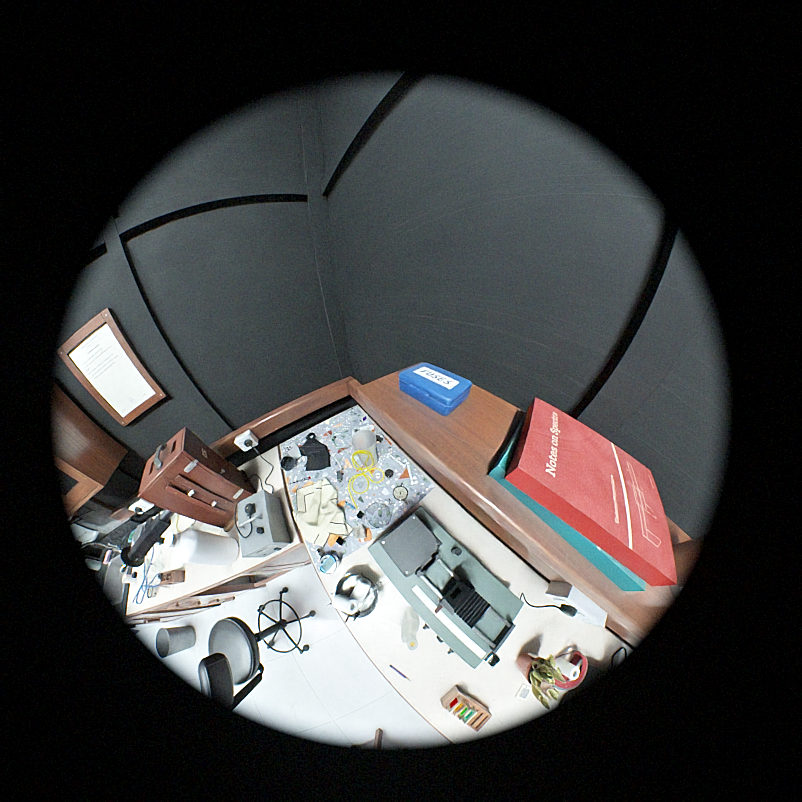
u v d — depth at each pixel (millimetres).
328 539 434
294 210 258
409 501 558
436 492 579
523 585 228
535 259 101
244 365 504
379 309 437
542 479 80
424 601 220
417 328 358
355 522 494
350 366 884
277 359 604
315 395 778
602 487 55
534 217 65
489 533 412
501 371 237
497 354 229
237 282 314
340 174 167
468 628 142
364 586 270
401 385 254
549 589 134
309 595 593
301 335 623
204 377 387
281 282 428
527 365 191
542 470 86
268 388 639
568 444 98
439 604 209
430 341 346
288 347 611
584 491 61
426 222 171
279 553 361
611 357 78
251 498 418
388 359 539
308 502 545
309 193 225
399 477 647
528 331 166
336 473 647
